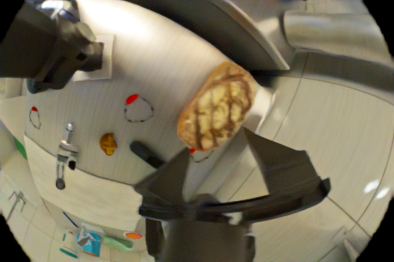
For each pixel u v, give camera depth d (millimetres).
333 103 128
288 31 143
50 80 65
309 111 176
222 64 188
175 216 85
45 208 239
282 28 152
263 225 166
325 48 102
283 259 88
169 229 58
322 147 134
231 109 175
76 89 175
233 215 236
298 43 147
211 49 231
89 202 266
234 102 171
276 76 280
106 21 146
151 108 238
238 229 52
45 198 194
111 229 343
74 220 275
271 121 258
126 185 280
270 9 132
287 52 173
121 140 244
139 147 248
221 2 122
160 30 189
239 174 282
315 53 170
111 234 358
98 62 157
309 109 177
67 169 211
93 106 201
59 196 221
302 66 206
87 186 247
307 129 172
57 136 184
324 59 147
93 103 199
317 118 157
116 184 271
